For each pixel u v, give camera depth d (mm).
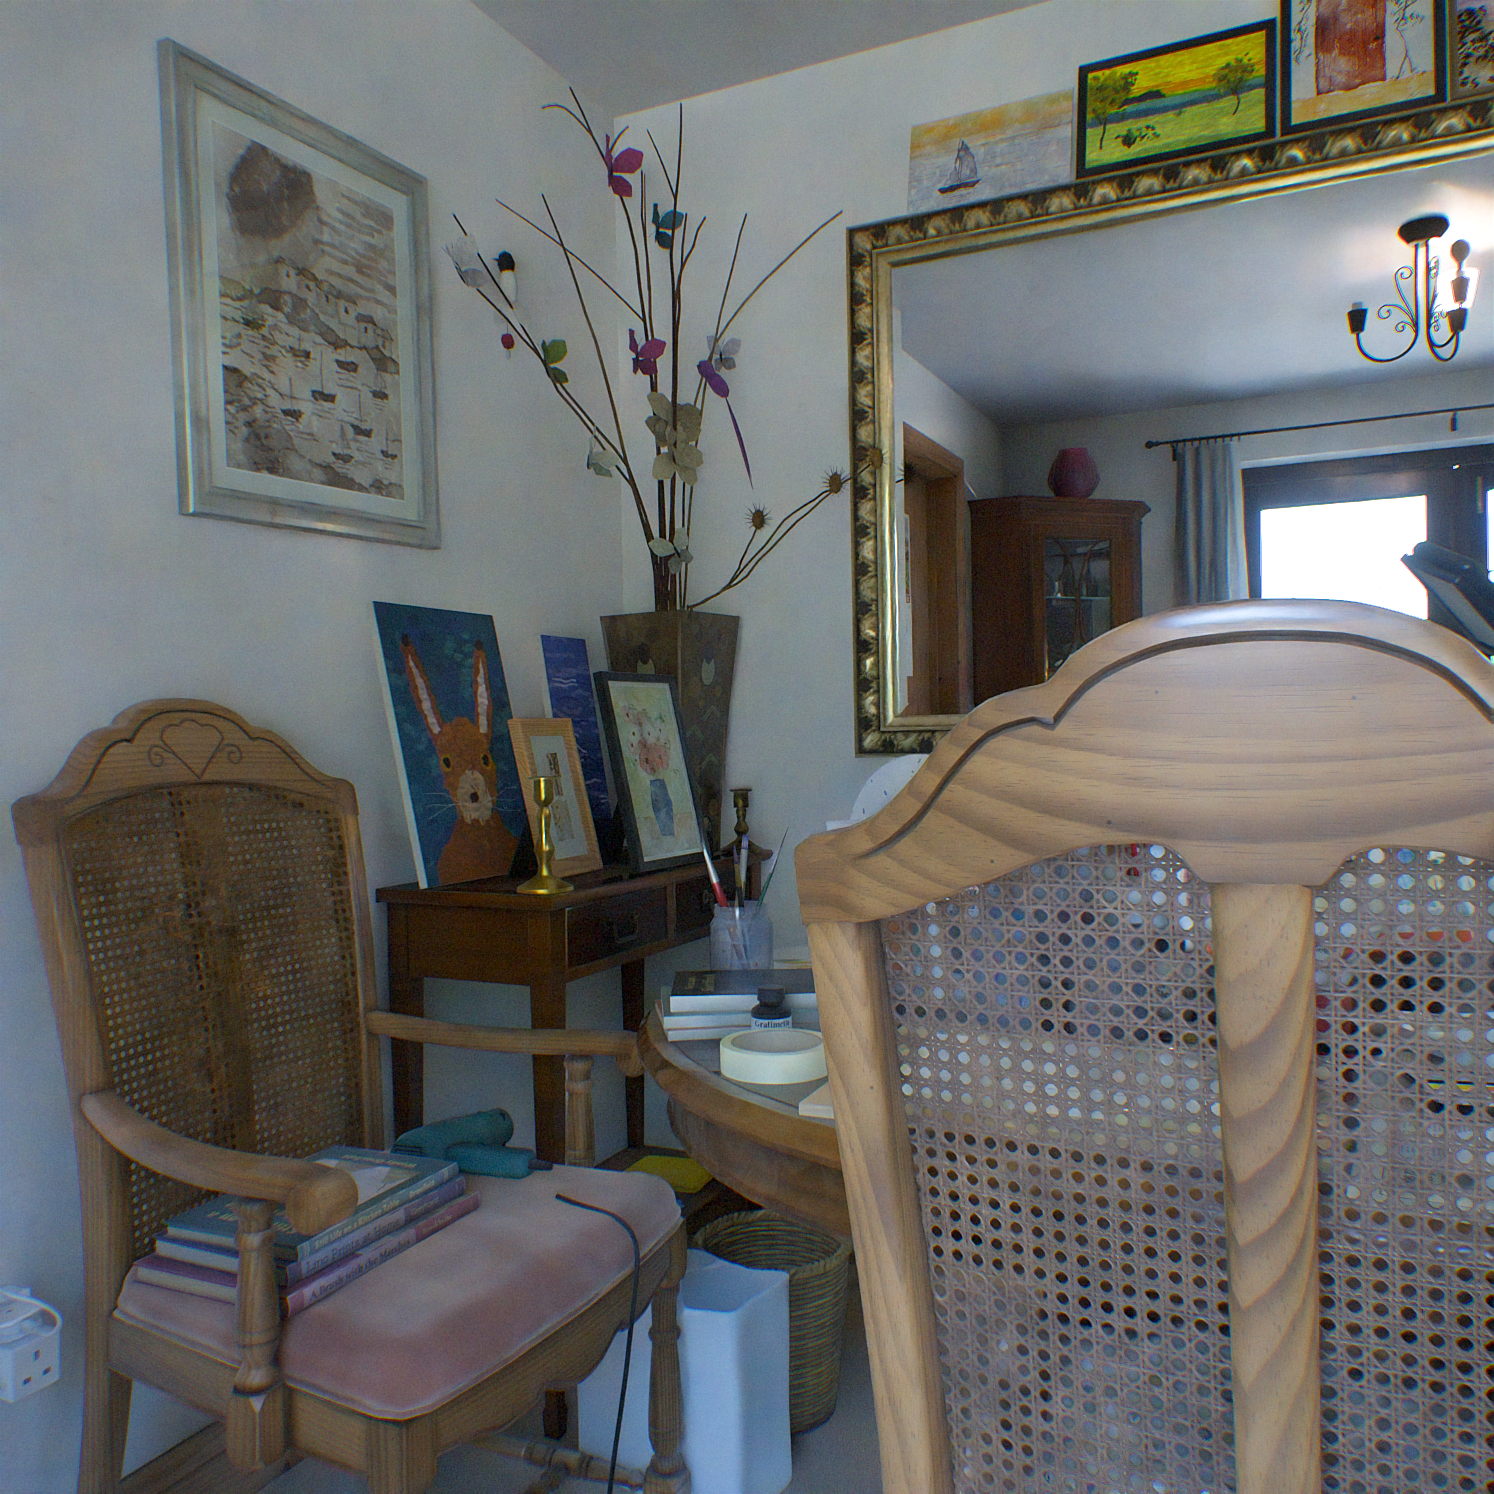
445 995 2140
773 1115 988
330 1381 1195
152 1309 1345
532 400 2390
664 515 2410
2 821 1452
